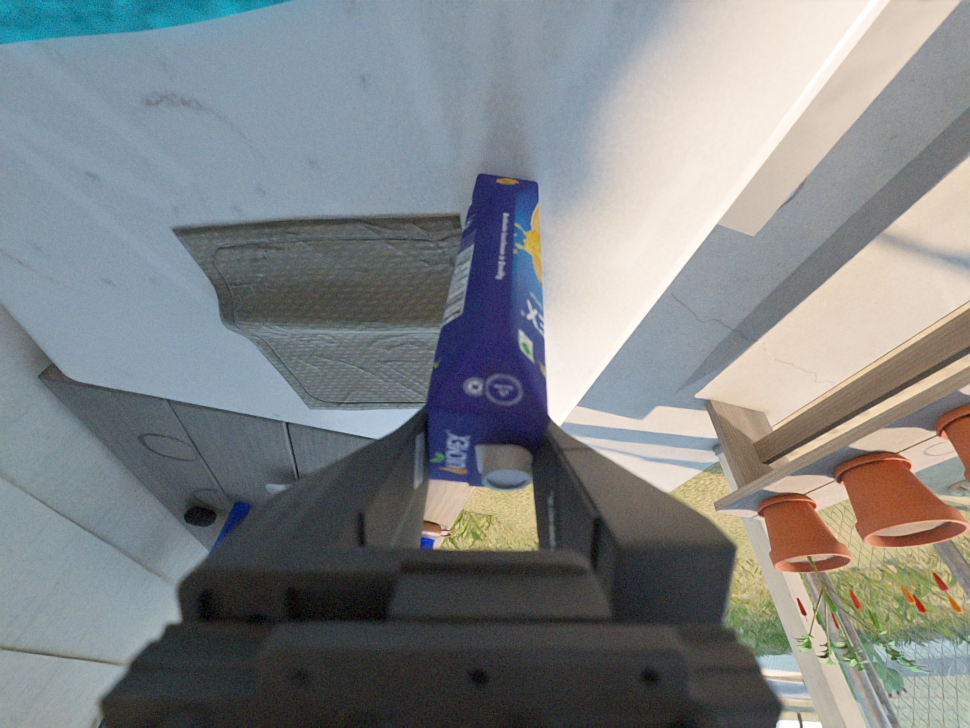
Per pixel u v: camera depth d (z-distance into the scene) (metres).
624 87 0.175
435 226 0.230
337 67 0.176
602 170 0.203
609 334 0.290
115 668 0.738
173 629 0.051
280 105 0.189
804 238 1.094
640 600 0.063
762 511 1.429
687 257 0.240
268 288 0.270
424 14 0.161
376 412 0.387
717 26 0.158
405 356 0.319
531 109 0.184
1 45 0.177
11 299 0.297
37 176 0.223
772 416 1.729
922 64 0.798
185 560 0.918
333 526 0.062
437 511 0.657
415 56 0.171
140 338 0.323
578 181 0.208
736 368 1.509
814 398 1.619
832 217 1.045
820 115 0.194
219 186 0.221
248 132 0.199
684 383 1.594
